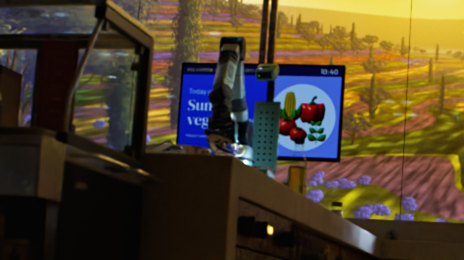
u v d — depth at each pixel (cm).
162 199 244.9
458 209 524.0
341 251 404.9
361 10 535.5
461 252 480.8
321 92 508.0
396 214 527.8
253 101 512.1
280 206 291.5
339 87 507.0
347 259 418.7
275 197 285.4
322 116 507.3
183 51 546.4
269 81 479.9
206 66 516.1
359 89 533.4
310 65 509.5
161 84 547.0
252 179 261.5
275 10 519.6
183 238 243.8
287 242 299.5
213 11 545.5
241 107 463.4
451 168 525.5
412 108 529.5
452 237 523.3
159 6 549.5
